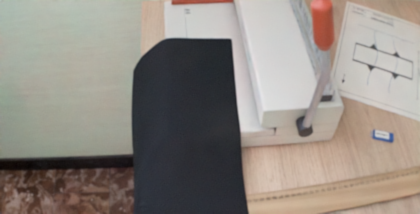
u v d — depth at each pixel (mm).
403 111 784
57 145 1419
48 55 1105
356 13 961
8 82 1166
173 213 652
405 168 708
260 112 681
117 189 1477
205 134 691
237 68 778
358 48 888
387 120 774
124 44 1105
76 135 1383
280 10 804
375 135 743
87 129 1364
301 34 763
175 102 726
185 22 852
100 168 1525
